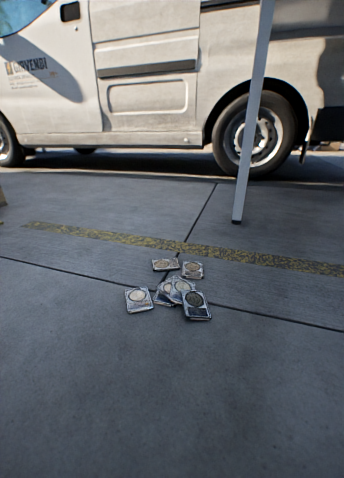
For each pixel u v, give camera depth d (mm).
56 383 368
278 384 362
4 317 501
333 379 368
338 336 444
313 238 841
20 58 1887
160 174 2034
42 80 1912
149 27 1500
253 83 726
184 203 1246
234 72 1467
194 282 611
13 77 1988
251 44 1375
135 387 362
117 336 454
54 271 665
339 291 567
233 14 1335
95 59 1701
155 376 378
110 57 1662
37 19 1704
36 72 1897
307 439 296
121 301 547
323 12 982
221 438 299
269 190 1490
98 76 1741
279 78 1407
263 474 266
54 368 392
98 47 1661
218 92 1548
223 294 565
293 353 413
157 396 349
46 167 2543
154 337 451
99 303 541
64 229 943
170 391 356
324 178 1833
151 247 792
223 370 386
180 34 1467
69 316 503
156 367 393
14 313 512
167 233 896
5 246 812
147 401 343
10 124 2295
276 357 406
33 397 349
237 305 529
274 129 1586
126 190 1524
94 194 1444
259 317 494
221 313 507
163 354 416
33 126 2165
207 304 517
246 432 305
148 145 1905
